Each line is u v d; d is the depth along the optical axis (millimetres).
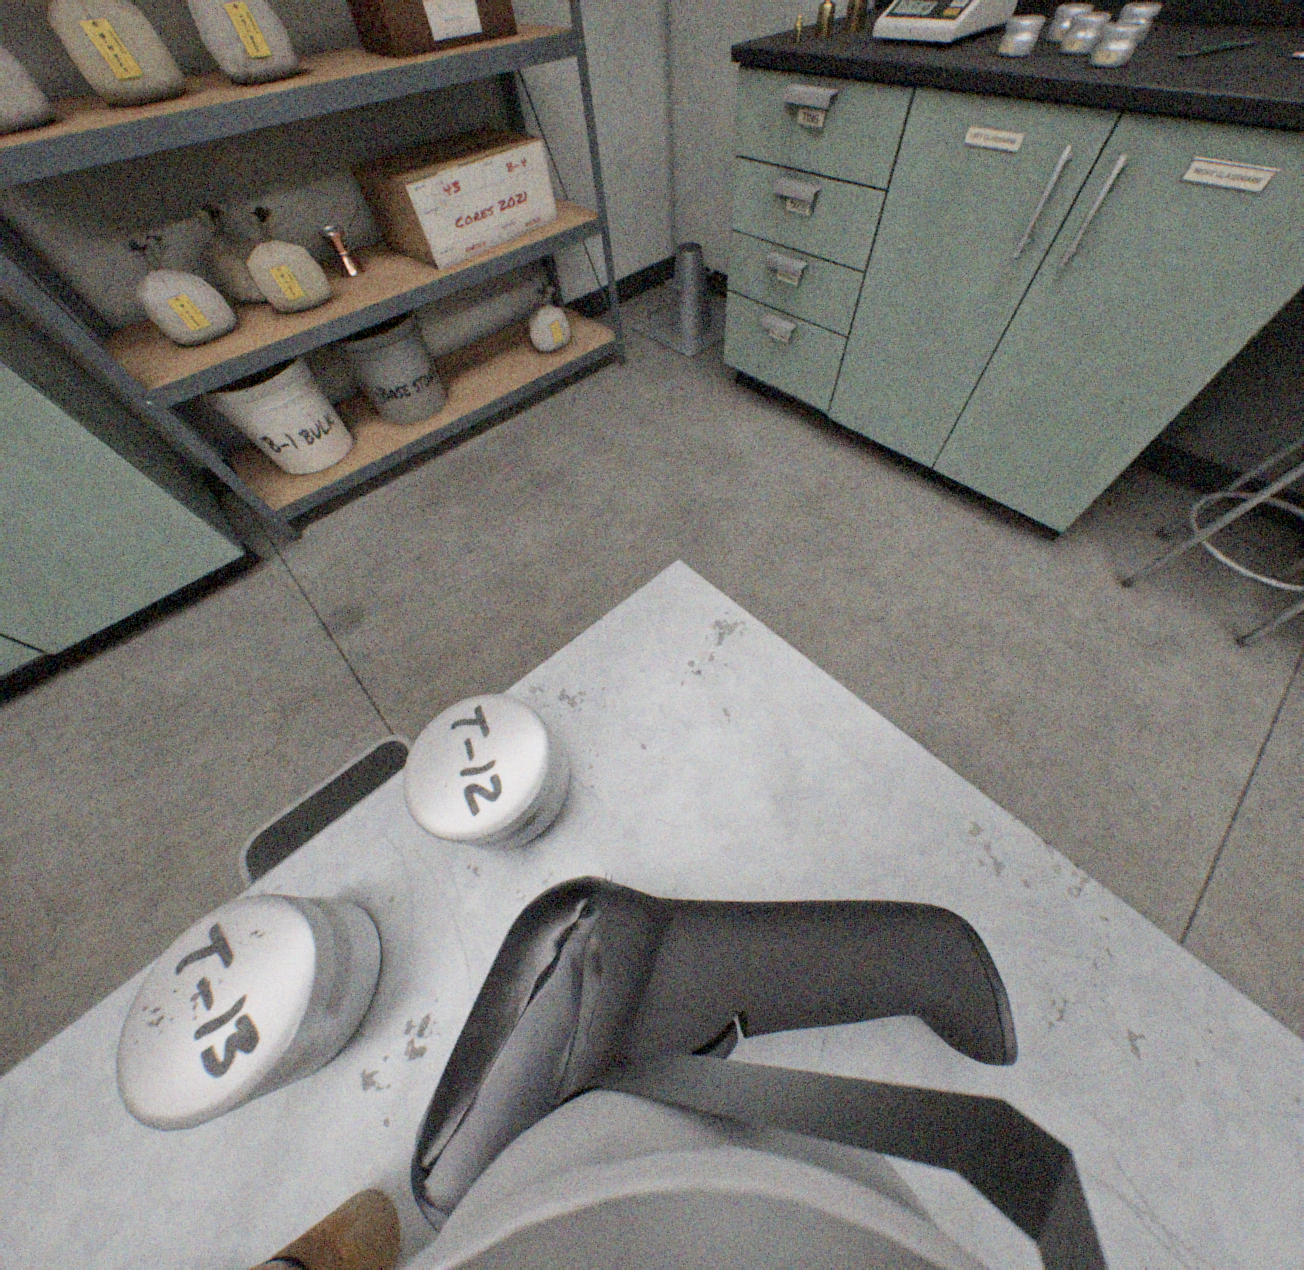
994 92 879
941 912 172
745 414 1809
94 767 1157
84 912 983
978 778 1043
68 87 1062
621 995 140
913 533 1440
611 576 1406
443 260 1415
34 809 1107
